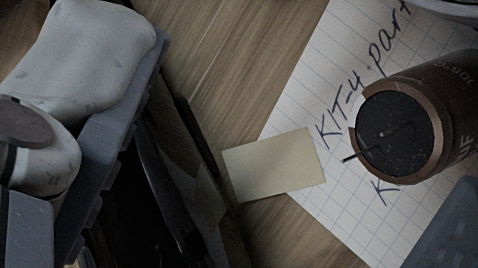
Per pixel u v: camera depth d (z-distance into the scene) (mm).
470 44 223
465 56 215
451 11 171
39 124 80
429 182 238
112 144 86
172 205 257
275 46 258
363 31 239
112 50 101
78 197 85
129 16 109
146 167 259
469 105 201
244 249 270
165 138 264
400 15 232
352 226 256
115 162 86
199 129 281
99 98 90
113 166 86
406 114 198
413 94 195
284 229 272
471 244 109
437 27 227
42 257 67
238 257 264
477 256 106
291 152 262
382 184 247
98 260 261
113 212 258
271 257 277
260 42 261
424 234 121
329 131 253
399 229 247
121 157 259
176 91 285
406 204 244
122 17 108
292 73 256
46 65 94
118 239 257
